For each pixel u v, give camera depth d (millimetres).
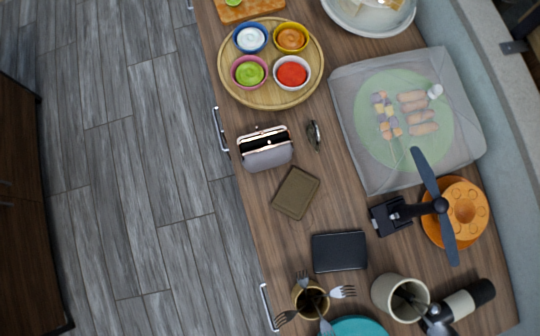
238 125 825
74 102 1686
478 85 716
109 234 1534
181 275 1493
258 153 721
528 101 624
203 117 1655
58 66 1738
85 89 1701
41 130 1655
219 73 817
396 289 675
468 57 721
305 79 802
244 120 828
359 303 732
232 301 1467
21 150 1392
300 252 759
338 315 727
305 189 775
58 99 1692
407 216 687
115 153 1621
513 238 707
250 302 1466
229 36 840
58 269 1496
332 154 808
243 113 832
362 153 807
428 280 739
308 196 772
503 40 657
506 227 728
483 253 749
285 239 766
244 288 1480
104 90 1699
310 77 820
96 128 1651
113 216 1553
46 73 1731
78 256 1513
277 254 759
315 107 834
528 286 669
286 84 786
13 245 1171
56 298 1346
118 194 1576
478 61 689
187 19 1783
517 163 648
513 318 709
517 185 662
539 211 604
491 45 654
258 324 1443
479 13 672
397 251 756
